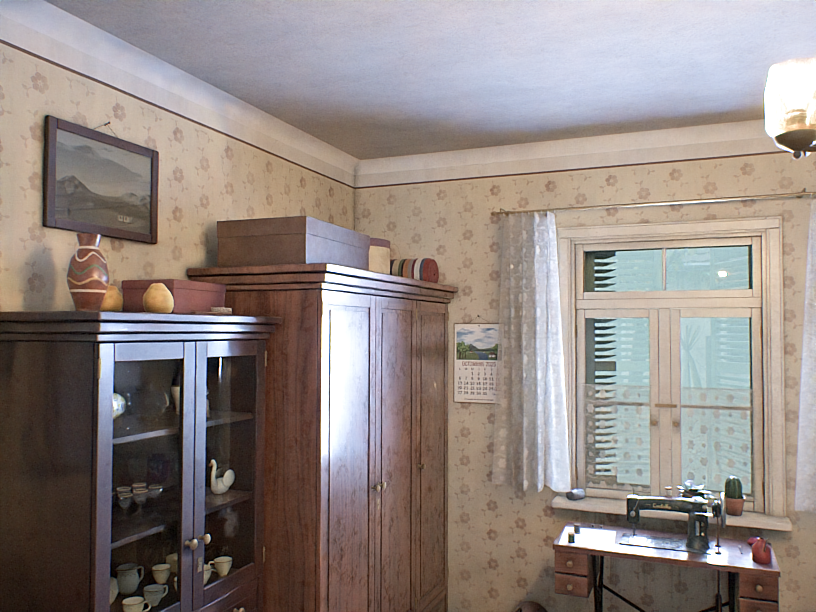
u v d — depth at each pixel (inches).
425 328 143.43
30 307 86.71
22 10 85.56
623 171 144.76
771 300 132.84
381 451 123.42
